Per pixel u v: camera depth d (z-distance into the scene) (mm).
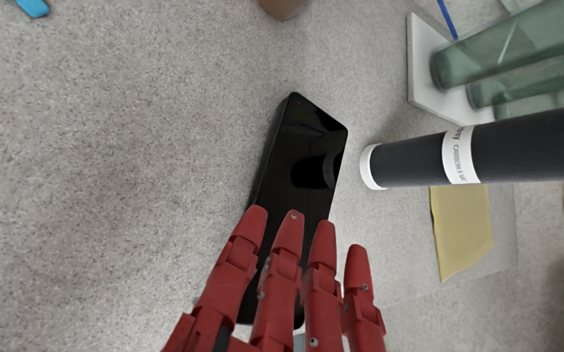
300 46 304
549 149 200
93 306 180
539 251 660
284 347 75
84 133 184
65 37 181
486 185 588
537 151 205
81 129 183
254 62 267
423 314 883
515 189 709
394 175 313
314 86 312
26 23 170
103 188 188
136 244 197
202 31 238
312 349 82
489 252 580
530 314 664
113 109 195
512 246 667
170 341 58
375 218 361
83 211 180
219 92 243
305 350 85
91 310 179
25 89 168
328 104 324
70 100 181
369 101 371
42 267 167
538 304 653
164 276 206
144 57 209
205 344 63
